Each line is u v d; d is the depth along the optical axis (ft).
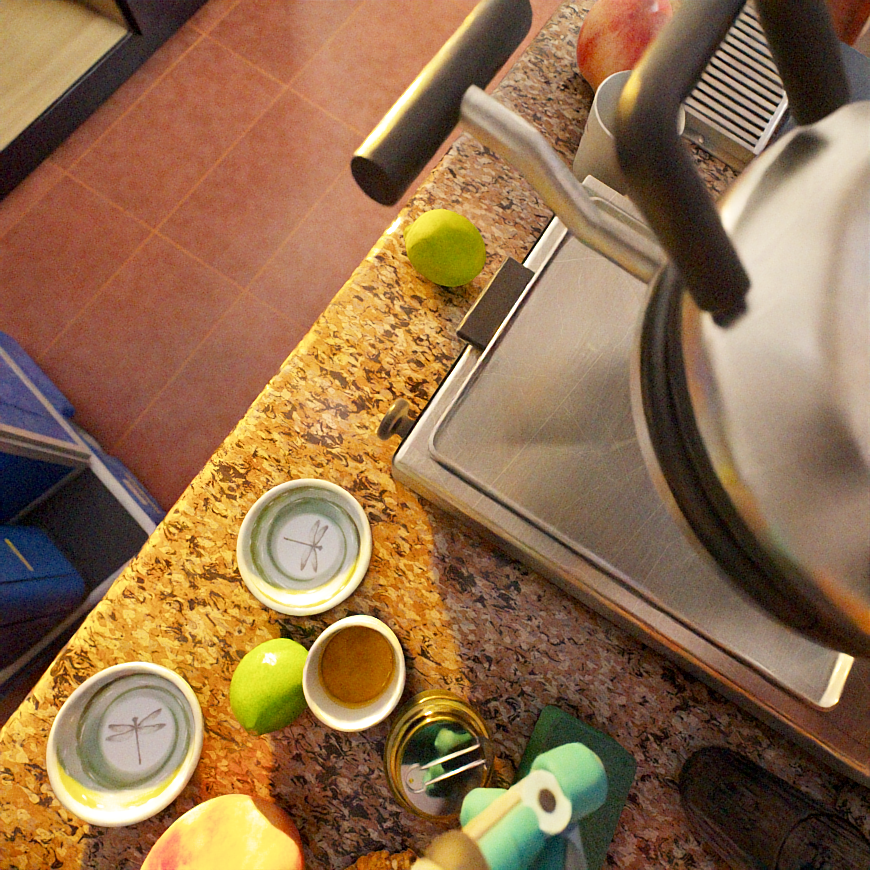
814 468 0.472
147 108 4.681
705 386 0.525
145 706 1.081
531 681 1.199
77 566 3.261
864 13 5.547
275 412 1.267
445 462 0.973
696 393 0.540
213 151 4.660
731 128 1.537
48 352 4.132
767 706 0.982
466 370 1.057
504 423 1.032
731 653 0.964
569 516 1.006
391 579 1.213
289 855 0.919
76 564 3.269
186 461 4.068
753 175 0.569
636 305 1.120
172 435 4.098
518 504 0.999
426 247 1.229
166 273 4.374
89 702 1.056
